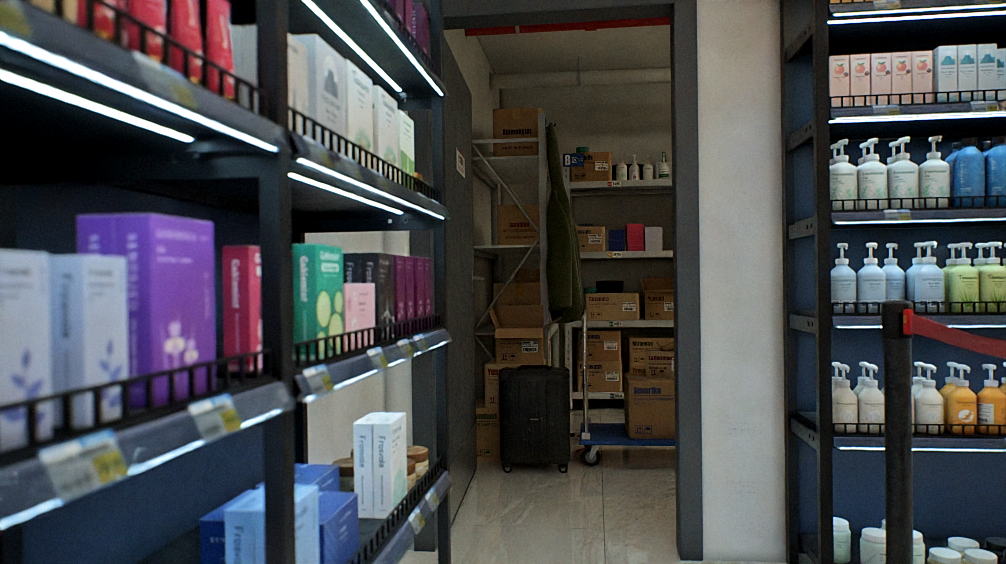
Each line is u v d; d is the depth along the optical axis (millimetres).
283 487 827
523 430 3612
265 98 813
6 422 473
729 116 2460
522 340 3872
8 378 475
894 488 1784
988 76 1994
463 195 3316
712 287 2472
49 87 601
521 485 3419
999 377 2322
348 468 1516
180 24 699
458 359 3081
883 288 2041
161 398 644
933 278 2016
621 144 5811
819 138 2023
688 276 2470
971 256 2329
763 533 2457
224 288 890
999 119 2149
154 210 1228
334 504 1108
